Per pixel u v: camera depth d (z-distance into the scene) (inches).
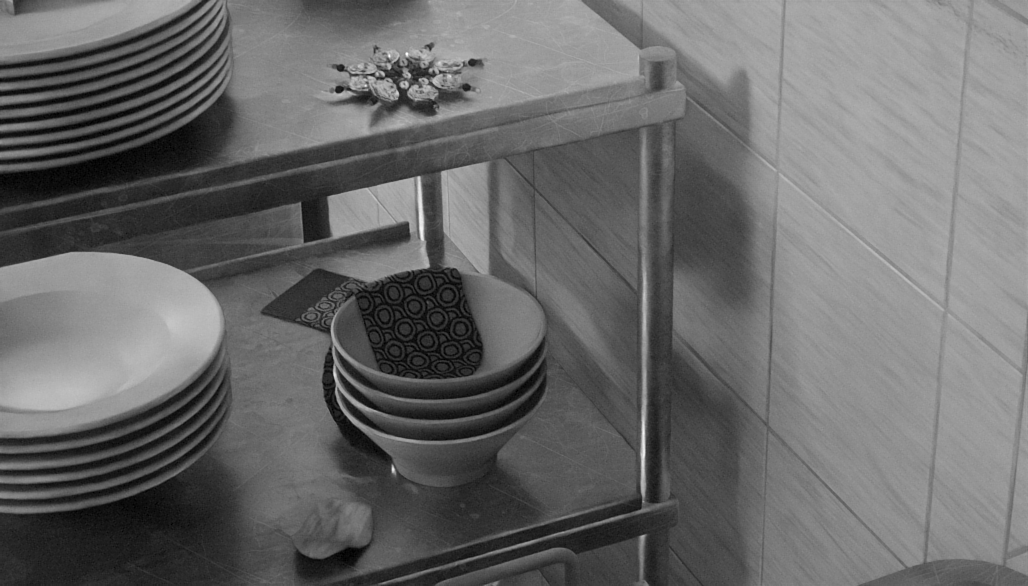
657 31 64.28
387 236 79.32
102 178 55.19
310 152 55.41
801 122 57.55
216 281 77.07
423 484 66.44
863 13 53.52
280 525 64.89
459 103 58.43
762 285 61.66
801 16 56.33
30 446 61.76
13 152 53.72
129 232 54.33
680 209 65.49
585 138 58.52
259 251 98.85
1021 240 49.43
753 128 60.09
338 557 63.53
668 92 58.94
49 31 55.15
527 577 85.53
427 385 62.84
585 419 69.30
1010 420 51.47
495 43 61.64
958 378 53.18
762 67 58.86
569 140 58.33
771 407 62.82
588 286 73.37
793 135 58.10
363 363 65.66
